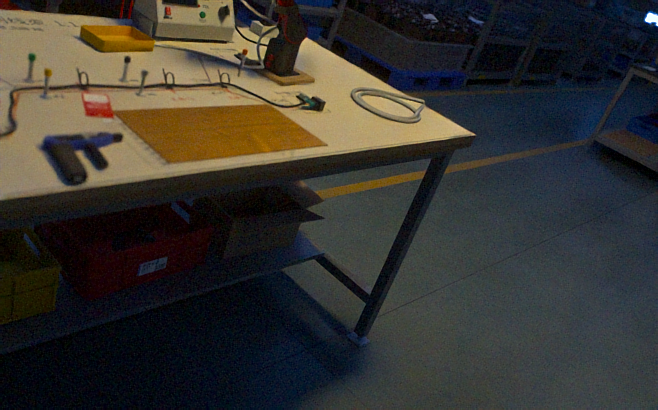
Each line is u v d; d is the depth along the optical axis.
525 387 2.223
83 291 1.613
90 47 1.439
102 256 1.556
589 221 3.871
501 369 2.271
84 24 1.566
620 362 2.562
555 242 3.426
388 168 3.612
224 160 1.146
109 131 1.106
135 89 1.306
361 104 1.671
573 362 2.455
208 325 1.996
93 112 1.147
